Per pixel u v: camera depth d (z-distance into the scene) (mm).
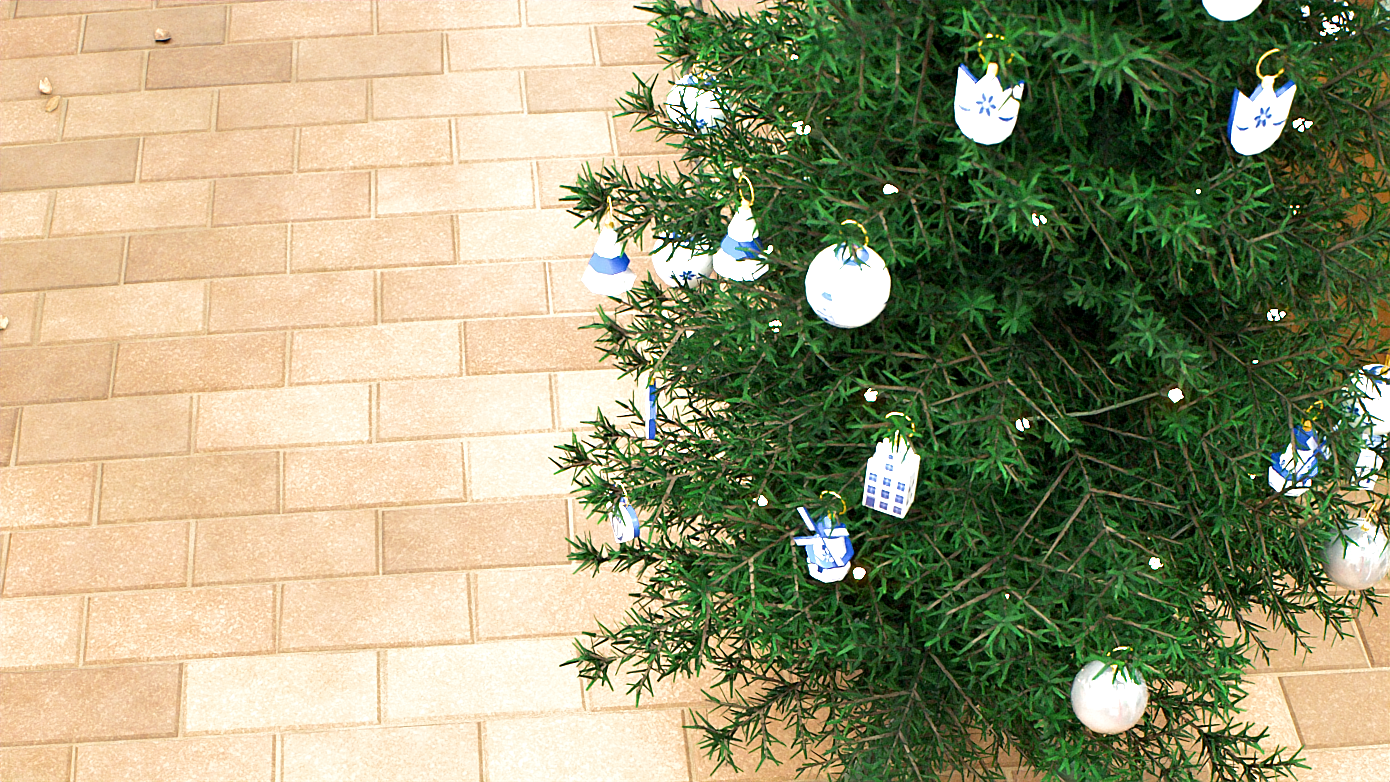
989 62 1404
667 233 1734
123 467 2527
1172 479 1788
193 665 2341
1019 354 1634
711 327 1771
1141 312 1546
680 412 2578
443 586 2409
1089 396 1756
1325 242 1923
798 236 1809
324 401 2594
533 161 2885
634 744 2272
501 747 2270
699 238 1793
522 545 2447
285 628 2372
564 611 2386
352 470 2522
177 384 2615
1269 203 1606
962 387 1771
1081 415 1687
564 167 2872
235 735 2286
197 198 2838
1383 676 2327
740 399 1821
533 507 2483
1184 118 1488
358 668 2338
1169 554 1813
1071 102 1519
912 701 1838
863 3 1592
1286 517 1679
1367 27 1450
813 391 1868
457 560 2433
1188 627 1719
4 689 2322
